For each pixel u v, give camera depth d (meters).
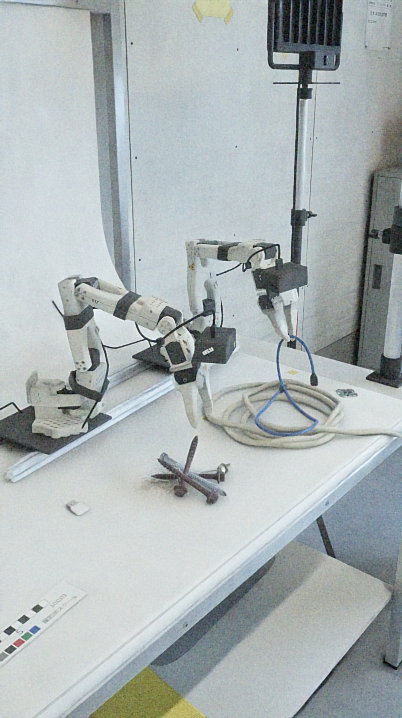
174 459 1.070
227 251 1.211
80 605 0.771
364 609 1.464
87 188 1.609
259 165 2.229
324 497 1.008
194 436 1.140
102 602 0.775
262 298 1.190
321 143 2.487
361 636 1.657
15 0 1.350
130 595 0.786
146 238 1.906
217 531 0.898
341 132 2.576
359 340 3.064
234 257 1.212
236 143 2.111
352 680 1.535
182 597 0.787
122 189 1.706
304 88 1.577
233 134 2.089
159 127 1.842
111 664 0.705
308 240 2.579
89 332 1.075
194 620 0.803
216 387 1.324
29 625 0.740
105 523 0.915
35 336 1.455
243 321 2.373
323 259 2.702
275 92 2.201
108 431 1.157
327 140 2.513
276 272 1.108
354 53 2.513
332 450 1.097
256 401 1.266
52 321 1.504
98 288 1.043
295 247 1.722
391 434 1.152
